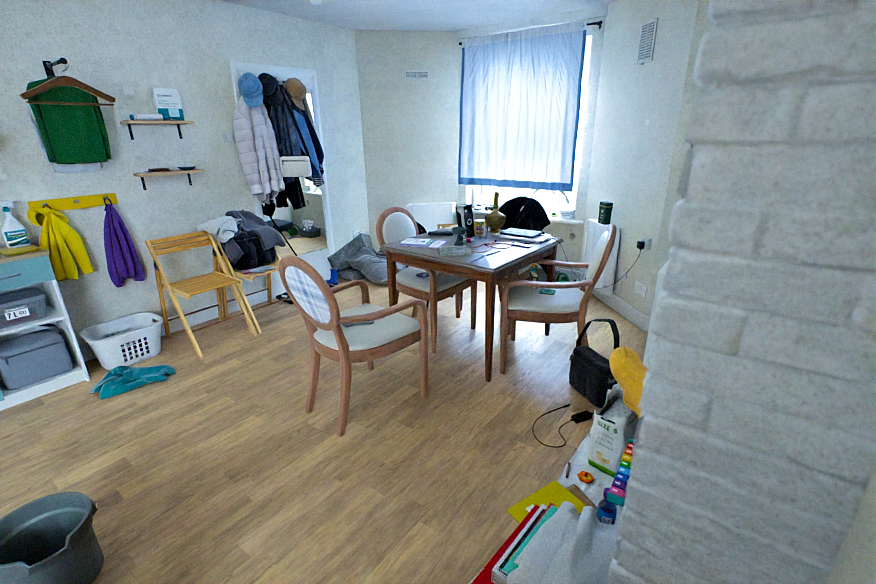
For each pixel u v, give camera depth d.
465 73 4.406
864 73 0.494
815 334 0.593
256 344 3.247
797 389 0.625
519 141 4.238
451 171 4.881
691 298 0.672
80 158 2.690
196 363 2.993
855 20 0.483
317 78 4.053
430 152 4.777
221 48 3.341
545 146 4.137
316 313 2.138
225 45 3.360
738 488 0.711
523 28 3.998
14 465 2.092
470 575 1.541
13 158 2.559
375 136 4.638
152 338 3.039
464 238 2.972
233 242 3.333
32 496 1.910
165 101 3.056
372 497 1.875
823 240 0.554
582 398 2.536
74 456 2.144
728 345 0.654
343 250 4.659
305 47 3.894
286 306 3.946
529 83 4.040
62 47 2.631
